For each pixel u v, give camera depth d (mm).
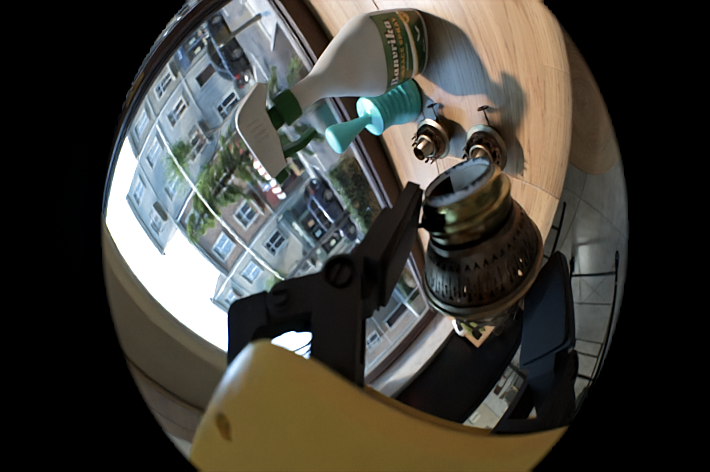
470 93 169
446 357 1173
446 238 58
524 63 71
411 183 67
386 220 55
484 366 936
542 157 123
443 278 62
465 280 53
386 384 1119
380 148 473
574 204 408
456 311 57
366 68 142
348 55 124
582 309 411
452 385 992
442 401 945
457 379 1002
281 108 122
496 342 989
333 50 118
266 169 149
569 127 60
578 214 392
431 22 123
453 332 1254
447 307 61
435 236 64
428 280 78
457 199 52
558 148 91
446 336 1133
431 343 1163
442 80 191
